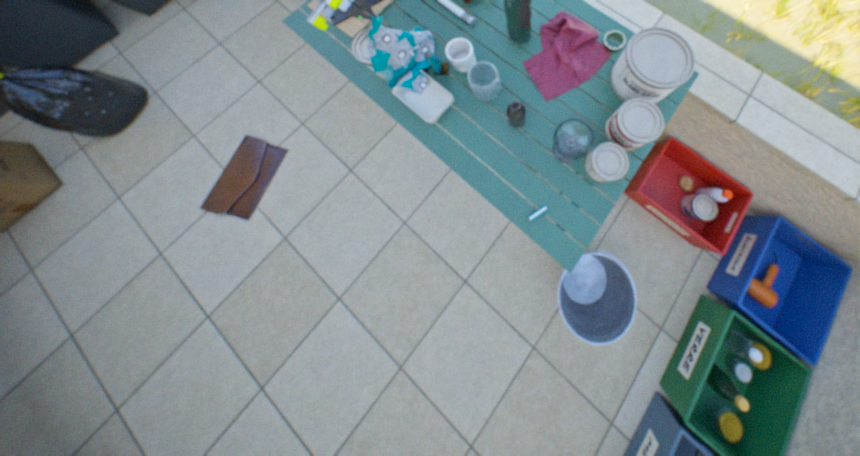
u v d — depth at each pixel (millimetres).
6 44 1410
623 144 727
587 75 846
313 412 1141
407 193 1421
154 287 1280
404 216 1385
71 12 1522
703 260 1331
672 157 1446
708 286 1281
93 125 1407
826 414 933
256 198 1399
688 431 1011
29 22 1427
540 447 1111
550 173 758
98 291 1273
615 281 1205
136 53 1671
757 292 1219
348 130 1526
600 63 865
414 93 828
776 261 1305
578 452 1107
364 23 897
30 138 1500
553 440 1118
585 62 865
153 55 1667
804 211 1115
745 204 1212
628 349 1216
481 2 939
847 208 946
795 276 1297
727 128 1028
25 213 1371
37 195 1369
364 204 1402
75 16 1536
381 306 1262
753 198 1292
